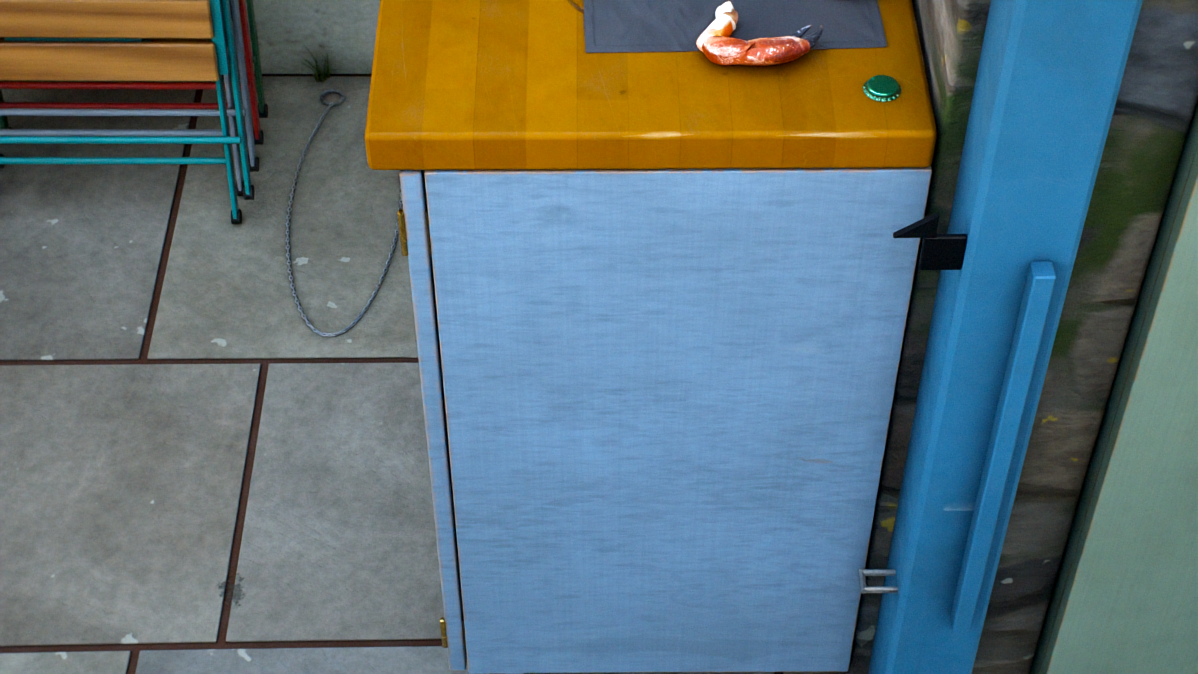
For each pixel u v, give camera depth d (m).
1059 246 1.551
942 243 1.559
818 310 1.697
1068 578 1.981
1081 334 1.737
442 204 1.600
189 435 2.477
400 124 1.555
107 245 2.716
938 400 1.695
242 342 2.589
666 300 1.686
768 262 1.653
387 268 2.681
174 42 2.563
